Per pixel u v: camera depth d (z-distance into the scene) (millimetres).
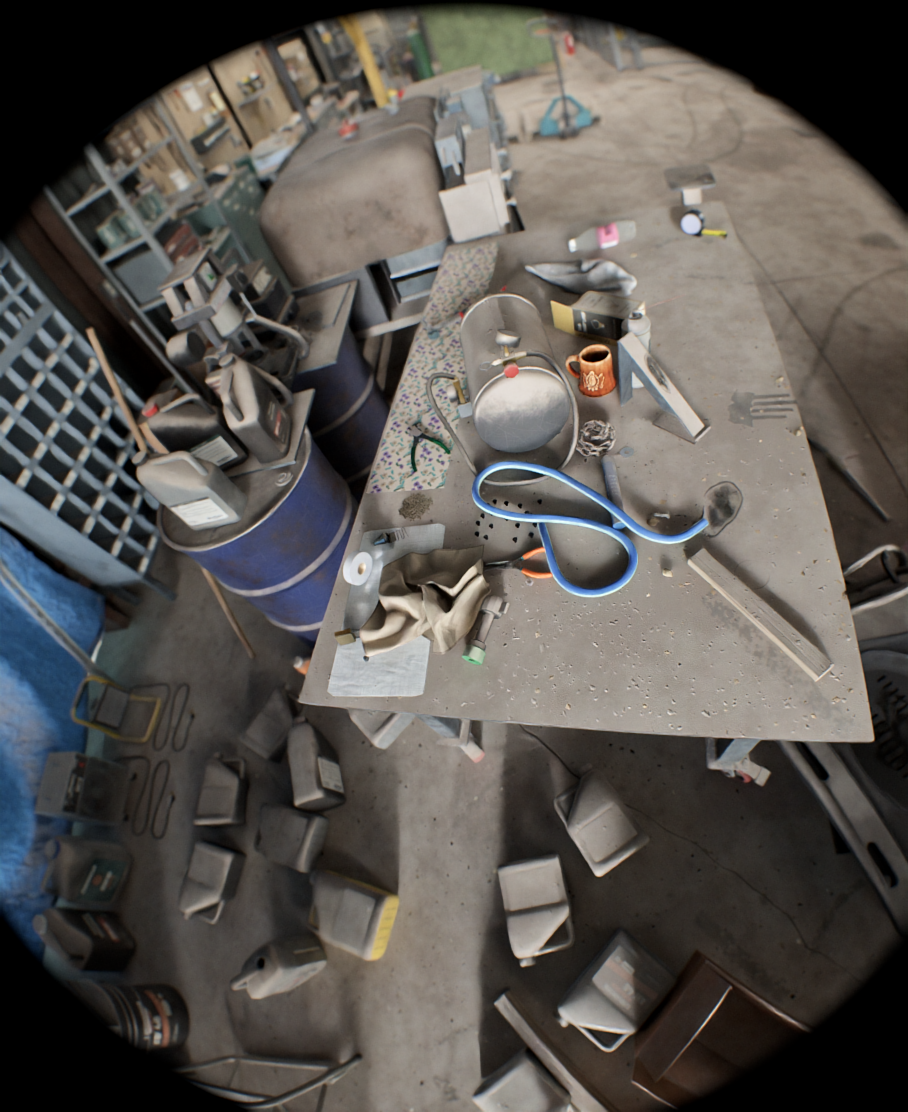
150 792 2021
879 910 1159
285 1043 1401
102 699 2036
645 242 1540
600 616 931
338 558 1694
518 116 5316
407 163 1667
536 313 1205
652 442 1106
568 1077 1121
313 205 1772
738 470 1006
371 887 1537
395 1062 1308
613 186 3650
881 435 1902
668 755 1561
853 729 711
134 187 3063
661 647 869
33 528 2027
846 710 728
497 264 1710
